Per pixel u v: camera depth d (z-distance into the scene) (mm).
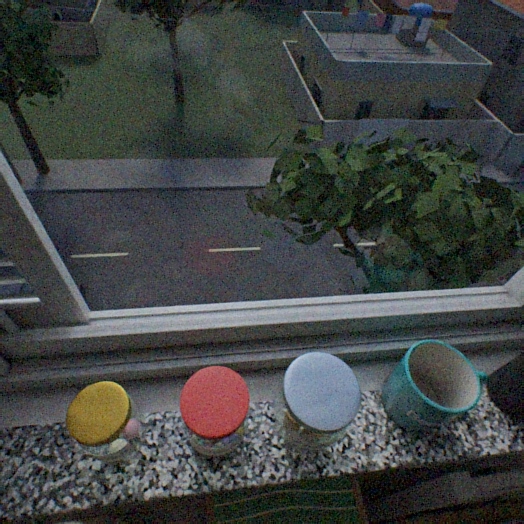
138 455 396
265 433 420
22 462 384
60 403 427
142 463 392
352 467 403
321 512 496
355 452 414
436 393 457
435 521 826
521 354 431
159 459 395
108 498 369
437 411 368
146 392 442
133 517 565
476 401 370
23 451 391
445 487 519
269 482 388
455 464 948
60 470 382
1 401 424
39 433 404
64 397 432
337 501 505
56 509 360
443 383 442
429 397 457
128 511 569
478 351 513
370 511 791
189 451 402
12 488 369
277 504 499
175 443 407
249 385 457
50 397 430
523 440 436
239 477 389
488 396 469
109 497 370
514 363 435
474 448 426
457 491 499
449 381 431
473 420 447
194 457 399
